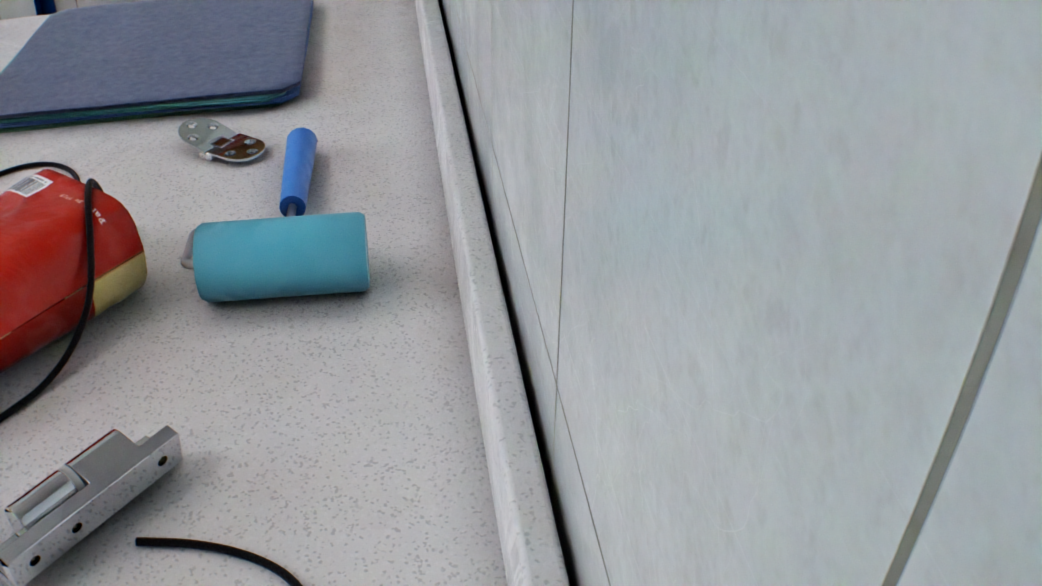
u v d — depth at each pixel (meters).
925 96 0.091
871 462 0.108
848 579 0.116
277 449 0.455
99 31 0.907
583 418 0.297
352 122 0.765
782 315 0.134
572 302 0.303
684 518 0.190
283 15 0.934
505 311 0.452
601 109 0.240
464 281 0.510
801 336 0.127
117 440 0.414
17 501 0.379
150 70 0.813
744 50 0.140
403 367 0.509
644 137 0.201
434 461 0.451
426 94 0.813
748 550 0.153
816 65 0.116
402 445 0.459
